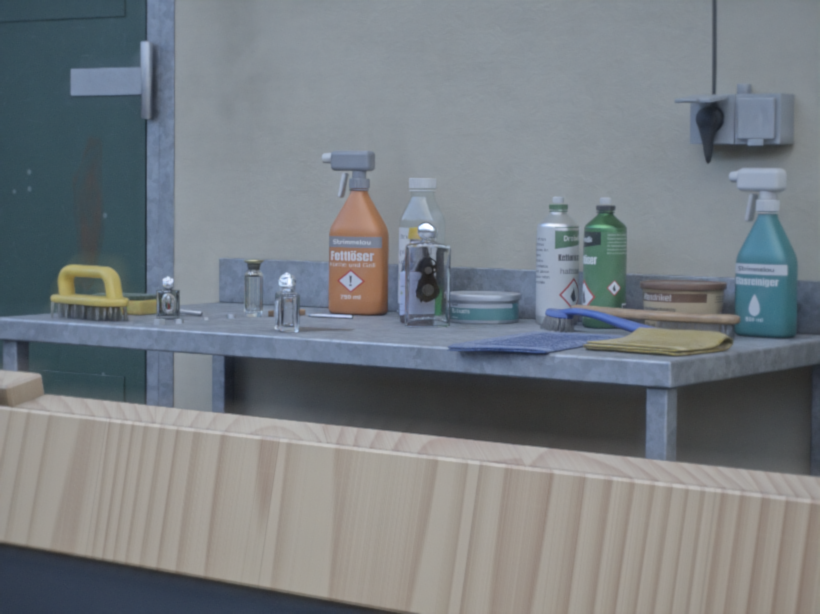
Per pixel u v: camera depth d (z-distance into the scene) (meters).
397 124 3.561
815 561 0.690
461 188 3.493
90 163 3.962
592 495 0.747
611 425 3.351
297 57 3.675
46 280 4.040
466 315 3.290
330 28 3.632
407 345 2.879
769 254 3.046
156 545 0.874
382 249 3.455
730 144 3.210
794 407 3.169
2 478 0.938
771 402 3.191
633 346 2.773
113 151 3.927
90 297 3.281
